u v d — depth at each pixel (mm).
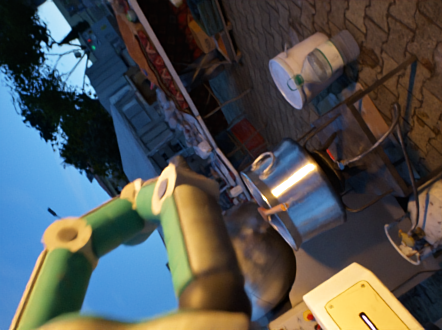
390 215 2479
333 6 2073
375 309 479
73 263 143
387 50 1899
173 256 113
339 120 1950
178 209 122
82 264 145
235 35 3945
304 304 2474
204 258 105
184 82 5209
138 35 3392
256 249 2460
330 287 533
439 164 2125
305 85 2333
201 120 4598
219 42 4107
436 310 3783
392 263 2517
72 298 137
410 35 1691
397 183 1812
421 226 1889
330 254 2509
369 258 2512
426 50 1662
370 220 2483
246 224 2525
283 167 1948
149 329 92
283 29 2826
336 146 2222
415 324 455
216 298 96
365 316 479
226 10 3698
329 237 2496
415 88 1893
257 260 2450
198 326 89
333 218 1982
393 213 2478
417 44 1688
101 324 90
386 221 2484
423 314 4272
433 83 1755
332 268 2520
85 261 147
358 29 2009
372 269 2521
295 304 2548
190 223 115
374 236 2495
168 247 118
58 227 152
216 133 6153
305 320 2421
